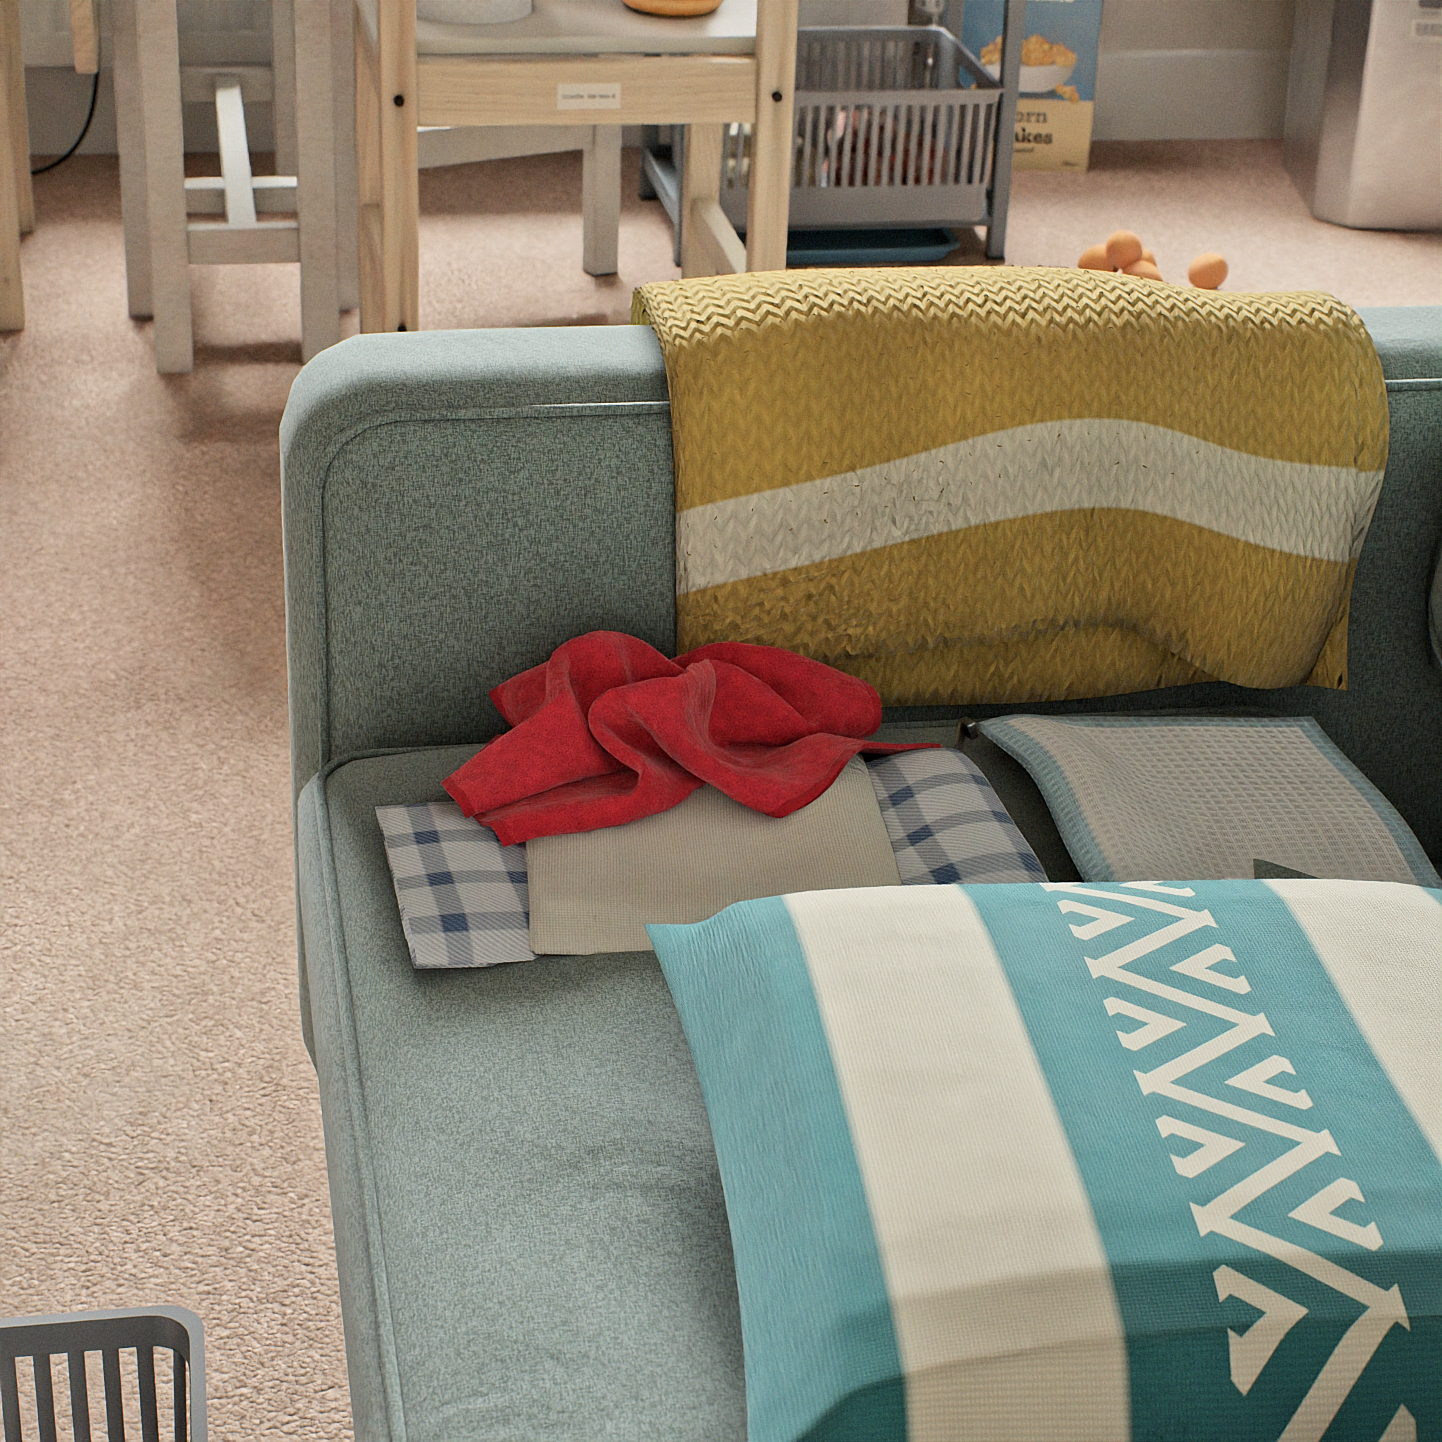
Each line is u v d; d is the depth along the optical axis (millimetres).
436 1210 1134
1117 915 1146
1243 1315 931
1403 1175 988
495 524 1480
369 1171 1177
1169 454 1504
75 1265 1770
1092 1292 935
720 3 2830
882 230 3712
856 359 1488
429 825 1376
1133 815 1386
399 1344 1081
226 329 3289
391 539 1475
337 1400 1668
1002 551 1513
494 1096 1187
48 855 2213
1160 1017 1076
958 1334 923
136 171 3230
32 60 3738
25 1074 1950
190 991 2050
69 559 2706
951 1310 930
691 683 1414
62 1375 1679
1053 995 1083
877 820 1388
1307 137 3858
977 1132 1002
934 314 1507
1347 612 1581
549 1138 1161
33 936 2108
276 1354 1702
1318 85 3786
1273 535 1517
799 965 1112
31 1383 1671
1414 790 1659
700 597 1507
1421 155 3743
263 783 2329
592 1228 1121
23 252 3508
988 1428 910
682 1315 1080
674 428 1477
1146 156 4076
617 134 3436
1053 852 1411
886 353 1490
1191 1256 948
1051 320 1508
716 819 1392
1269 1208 969
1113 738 1501
